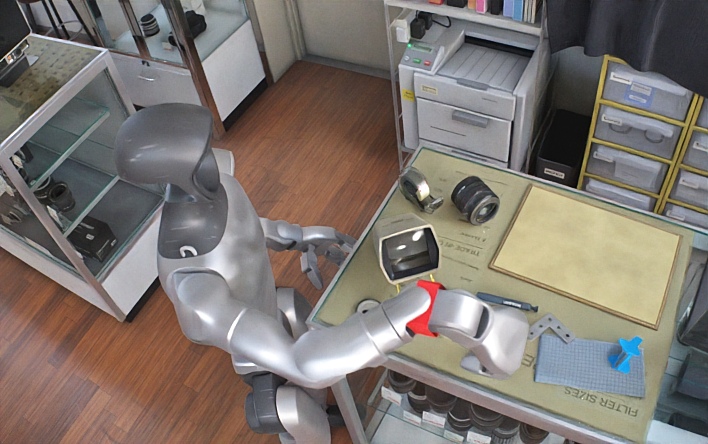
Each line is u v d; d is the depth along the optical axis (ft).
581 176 6.329
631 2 4.595
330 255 4.380
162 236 2.739
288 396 3.662
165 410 6.095
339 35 9.323
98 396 6.254
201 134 2.374
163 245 2.723
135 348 6.631
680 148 5.401
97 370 6.474
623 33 4.753
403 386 4.271
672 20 4.475
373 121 8.706
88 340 6.751
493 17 5.467
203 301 2.498
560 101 7.176
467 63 6.496
